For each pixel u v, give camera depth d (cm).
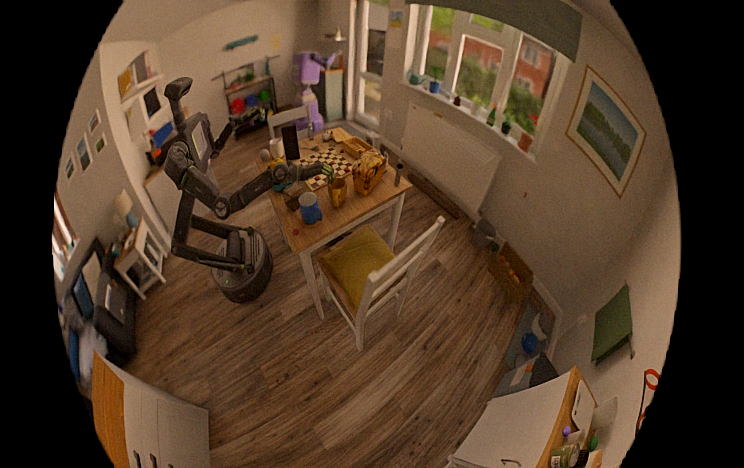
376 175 94.2
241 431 79.2
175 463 28.9
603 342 42.5
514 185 146.1
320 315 127.0
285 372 108.2
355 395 104.9
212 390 89.1
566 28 36.7
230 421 80.8
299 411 95.3
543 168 114.5
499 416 71.3
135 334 84.3
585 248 93.9
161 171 115.5
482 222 179.0
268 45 248.7
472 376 111.2
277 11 212.2
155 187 116.8
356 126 320.0
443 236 184.7
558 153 97.0
